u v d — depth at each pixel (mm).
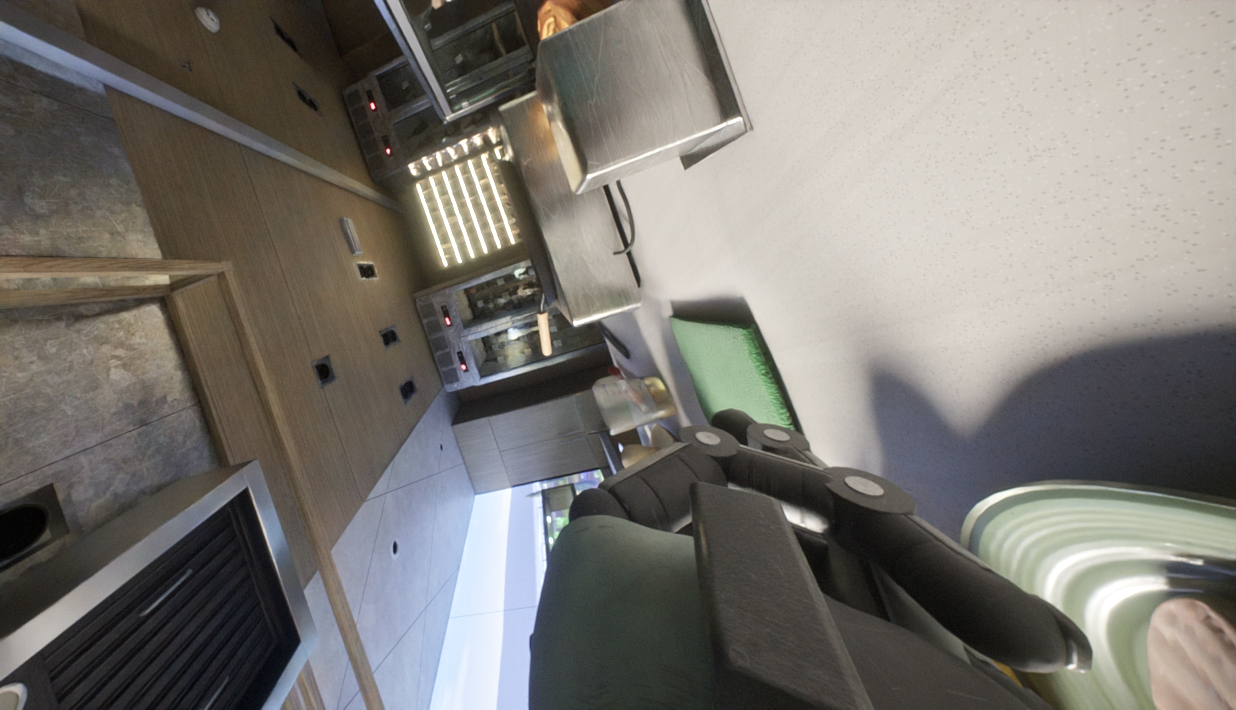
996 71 101
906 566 67
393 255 3515
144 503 939
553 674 66
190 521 788
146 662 688
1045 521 114
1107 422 103
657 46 213
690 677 50
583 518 85
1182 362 88
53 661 586
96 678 624
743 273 252
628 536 74
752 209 221
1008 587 58
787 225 197
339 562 1671
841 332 186
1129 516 95
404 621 1975
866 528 76
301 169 2352
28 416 814
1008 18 96
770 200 203
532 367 3383
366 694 1143
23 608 585
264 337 1568
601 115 222
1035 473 125
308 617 984
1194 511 83
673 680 51
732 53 194
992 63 101
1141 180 85
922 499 173
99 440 919
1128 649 110
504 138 574
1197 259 81
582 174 231
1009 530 125
